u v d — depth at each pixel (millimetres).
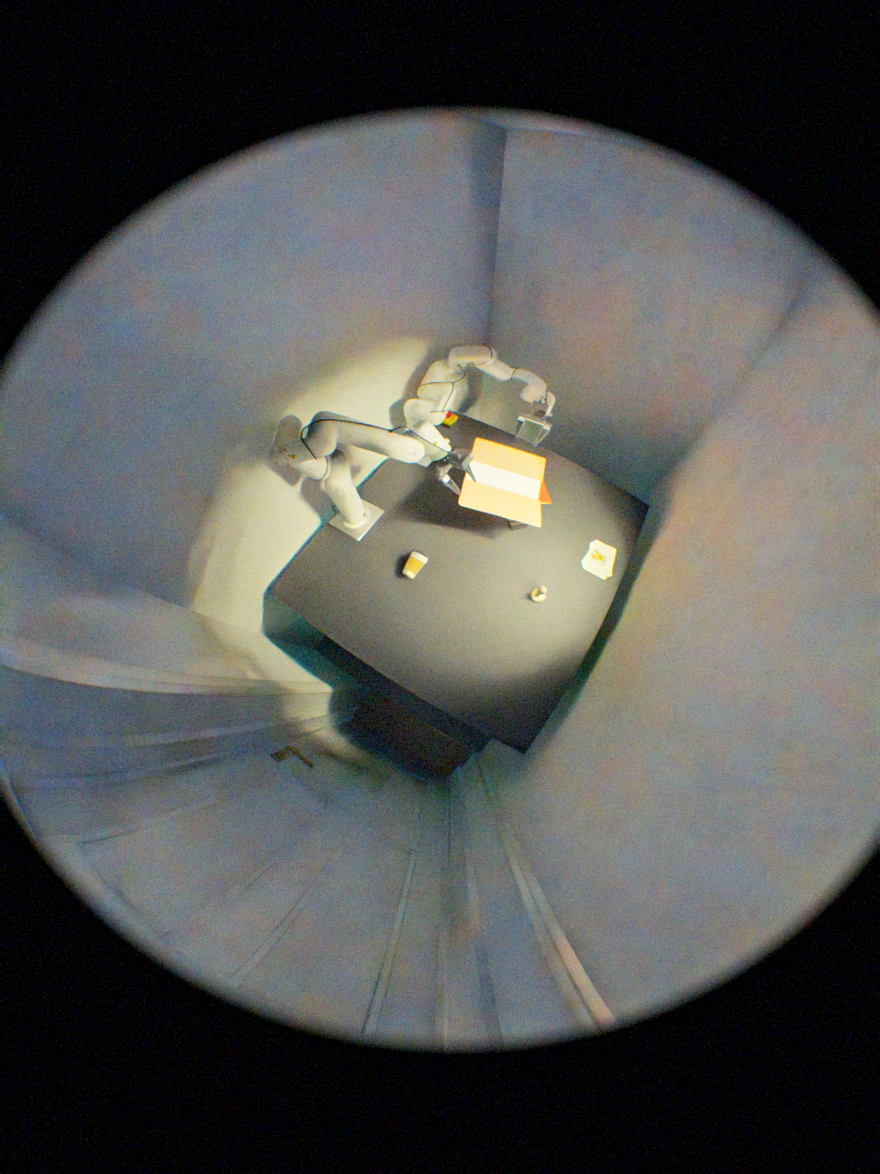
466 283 936
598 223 489
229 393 576
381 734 1804
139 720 337
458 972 184
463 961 216
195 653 629
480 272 925
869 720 88
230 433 666
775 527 446
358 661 1970
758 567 468
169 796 340
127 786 259
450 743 1797
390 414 1259
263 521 1001
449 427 1484
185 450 565
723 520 706
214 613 984
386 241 509
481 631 1147
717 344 735
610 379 1280
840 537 239
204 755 537
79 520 348
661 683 625
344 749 1336
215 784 500
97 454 327
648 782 427
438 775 1699
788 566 370
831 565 252
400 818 923
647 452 1546
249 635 1169
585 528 1309
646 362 1066
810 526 327
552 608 1181
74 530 342
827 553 268
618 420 1484
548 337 1240
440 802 1275
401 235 515
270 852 410
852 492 211
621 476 1836
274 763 801
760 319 467
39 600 183
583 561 1249
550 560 1251
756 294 372
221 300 345
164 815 281
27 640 115
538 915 287
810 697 208
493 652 1121
